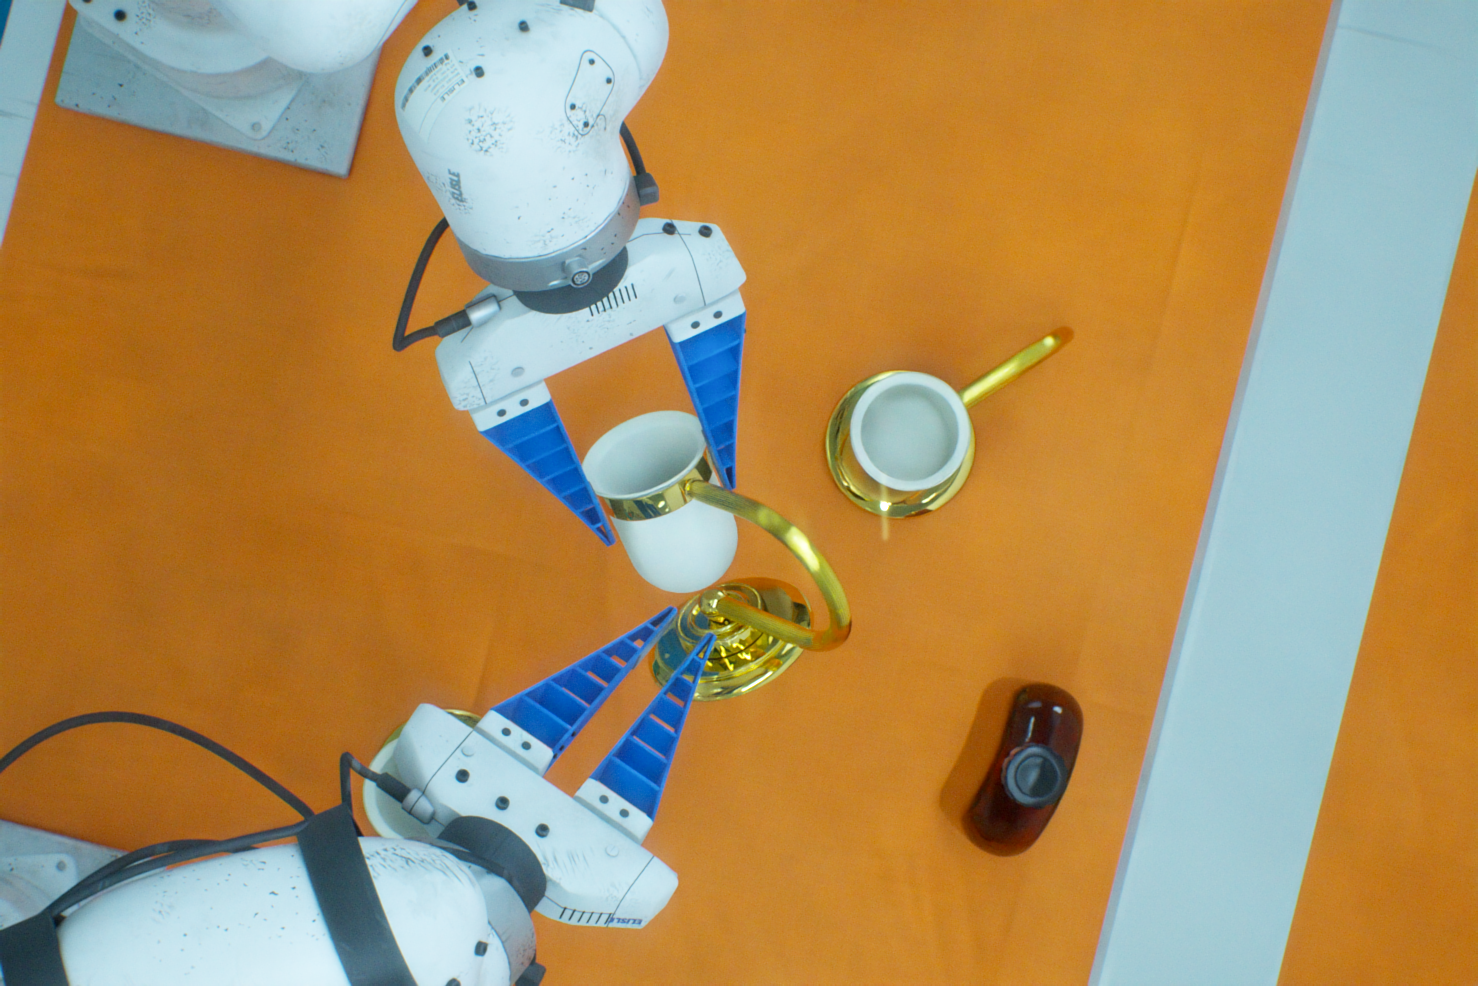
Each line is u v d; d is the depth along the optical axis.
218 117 1.496
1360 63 0.550
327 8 0.977
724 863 1.497
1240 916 0.543
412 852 1.011
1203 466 1.505
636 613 1.502
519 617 1.502
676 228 1.114
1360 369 0.548
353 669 1.501
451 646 1.502
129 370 1.508
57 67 1.515
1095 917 1.495
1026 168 1.512
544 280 1.054
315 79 1.501
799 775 1.499
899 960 1.495
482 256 1.053
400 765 1.144
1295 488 0.547
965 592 1.503
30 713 1.501
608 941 1.495
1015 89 1.514
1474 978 1.494
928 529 1.504
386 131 1.513
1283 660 0.545
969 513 1.504
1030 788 1.286
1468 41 0.550
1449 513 1.504
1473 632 1.501
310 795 1.499
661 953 1.495
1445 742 1.499
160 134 1.513
